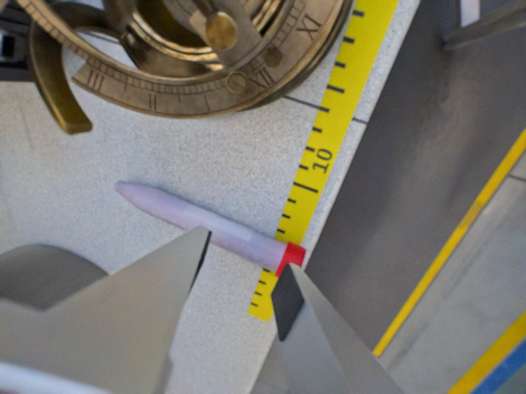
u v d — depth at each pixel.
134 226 0.187
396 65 0.869
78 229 0.202
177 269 0.078
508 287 1.028
